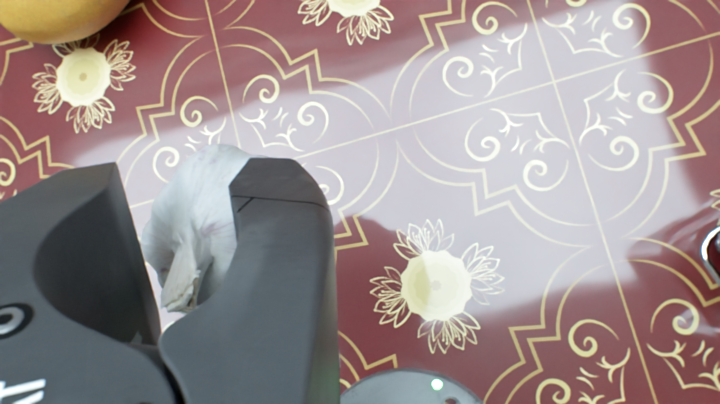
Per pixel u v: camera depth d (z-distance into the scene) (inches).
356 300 12.27
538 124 11.95
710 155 11.29
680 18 11.65
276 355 3.20
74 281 4.70
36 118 14.15
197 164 6.87
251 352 3.22
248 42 13.33
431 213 12.16
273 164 5.79
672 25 11.67
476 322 11.77
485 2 12.41
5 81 14.42
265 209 4.62
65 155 13.90
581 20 12.01
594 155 11.69
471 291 11.85
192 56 13.55
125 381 3.06
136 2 13.97
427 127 12.37
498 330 11.68
